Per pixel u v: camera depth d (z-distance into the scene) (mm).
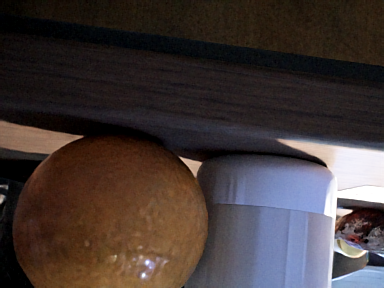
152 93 198
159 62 200
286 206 225
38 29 211
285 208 226
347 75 225
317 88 207
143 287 191
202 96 201
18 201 198
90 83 196
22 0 541
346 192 333
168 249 192
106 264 182
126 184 187
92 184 185
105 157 192
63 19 544
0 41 194
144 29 554
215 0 569
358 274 2600
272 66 222
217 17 567
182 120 199
